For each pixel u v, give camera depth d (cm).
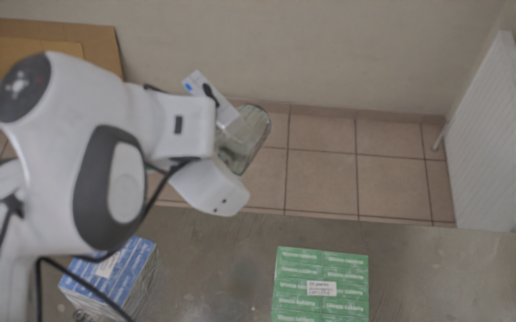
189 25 201.4
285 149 230.4
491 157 169.8
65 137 44.1
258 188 218.9
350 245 108.5
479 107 181.1
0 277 48.7
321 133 236.0
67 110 44.0
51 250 46.9
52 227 44.4
